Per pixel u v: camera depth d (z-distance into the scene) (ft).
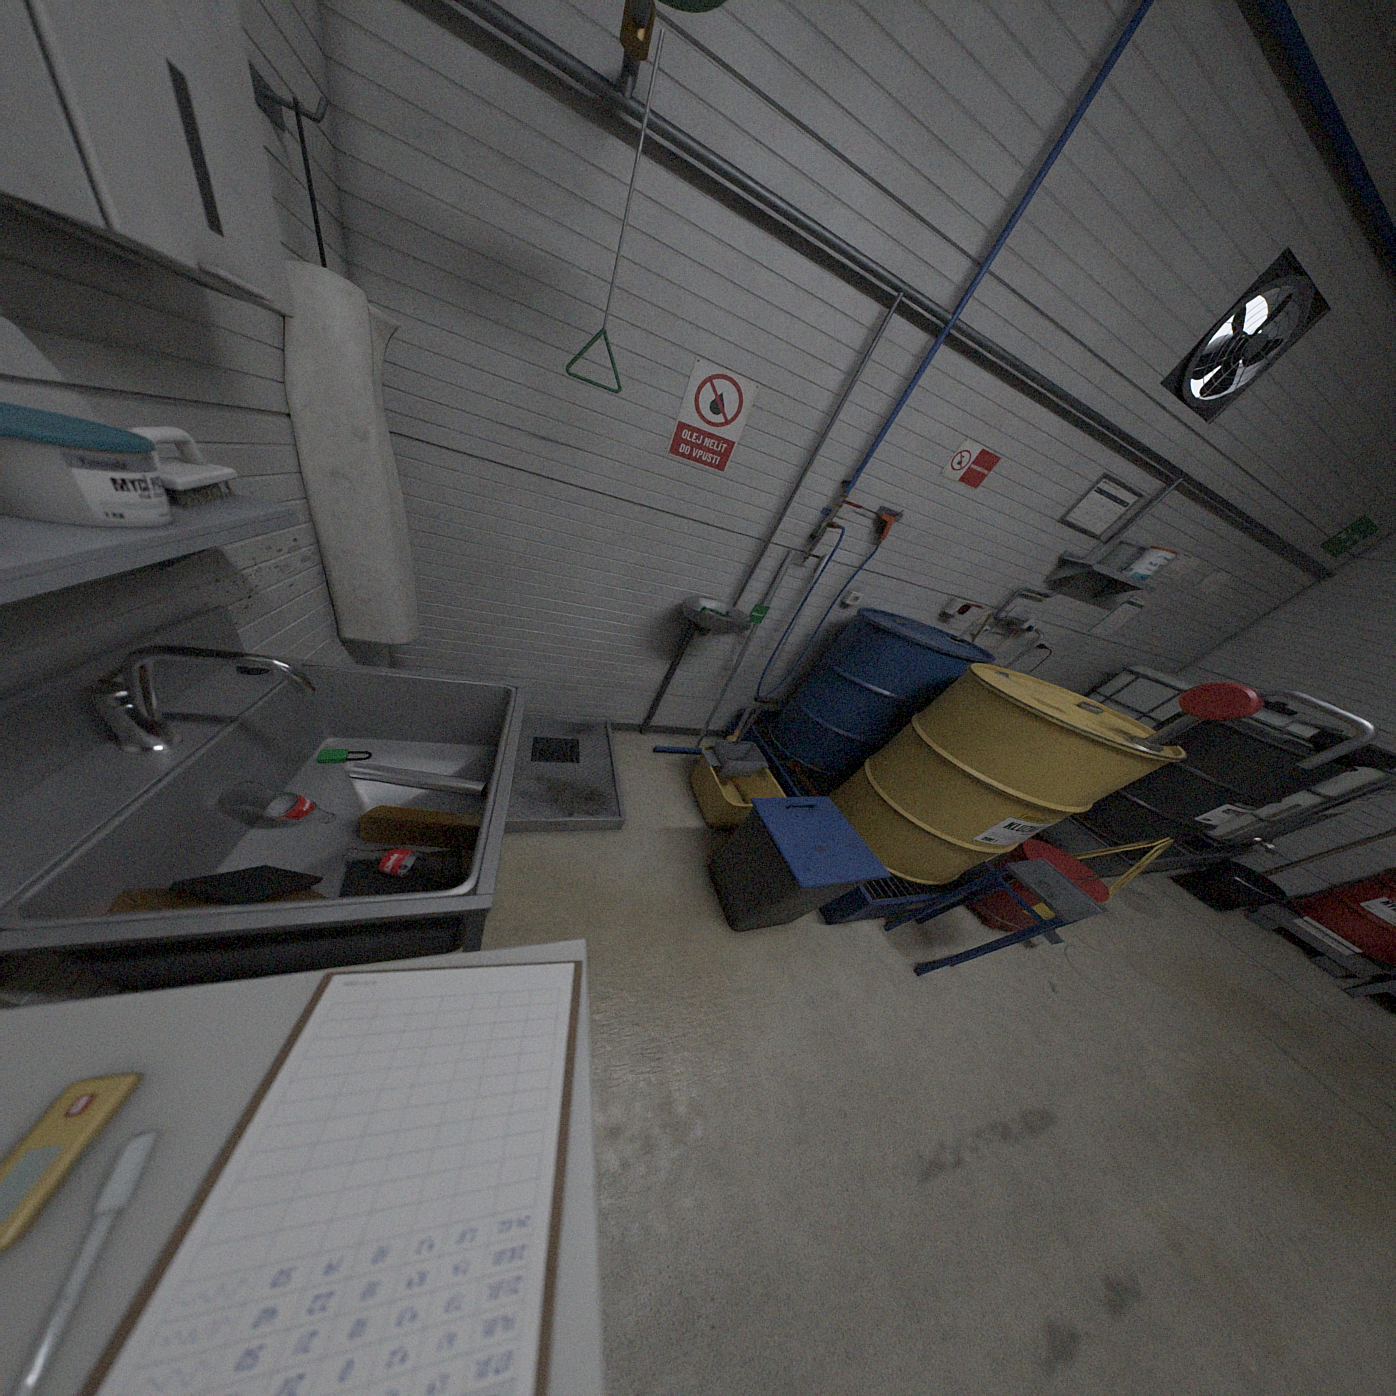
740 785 6.608
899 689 5.204
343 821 2.444
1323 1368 2.819
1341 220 3.984
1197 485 5.770
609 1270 2.365
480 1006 1.241
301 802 2.183
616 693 6.614
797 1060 3.557
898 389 4.261
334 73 2.435
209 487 1.720
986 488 5.306
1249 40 3.052
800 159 3.028
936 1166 3.190
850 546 5.513
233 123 1.375
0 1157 0.822
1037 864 4.163
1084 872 5.135
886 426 4.355
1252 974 6.260
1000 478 5.235
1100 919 6.396
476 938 1.806
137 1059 0.978
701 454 4.323
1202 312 4.318
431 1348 0.769
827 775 6.294
